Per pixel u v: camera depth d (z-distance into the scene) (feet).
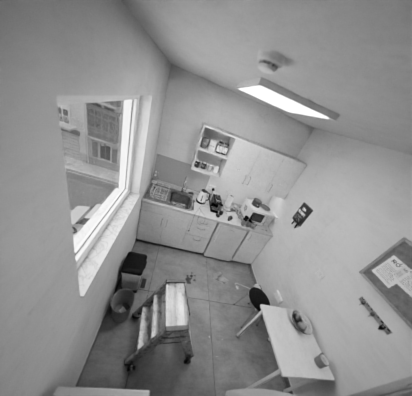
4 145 1.184
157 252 9.007
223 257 9.859
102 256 4.050
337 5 0.922
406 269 3.956
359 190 5.405
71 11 1.455
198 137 8.054
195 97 7.178
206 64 3.894
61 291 2.495
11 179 1.297
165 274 8.132
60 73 1.503
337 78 1.800
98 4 1.762
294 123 7.828
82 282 3.456
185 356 5.878
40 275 1.925
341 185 6.022
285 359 4.708
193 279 8.431
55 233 2.006
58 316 2.595
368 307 4.474
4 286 1.477
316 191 6.996
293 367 4.614
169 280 5.322
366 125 3.299
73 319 3.219
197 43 2.620
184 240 9.062
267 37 1.565
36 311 2.018
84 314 3.781
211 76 5.404
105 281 4.895
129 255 6.684
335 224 5.889
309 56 1.588
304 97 3.156
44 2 1.211
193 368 5.693
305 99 3.191
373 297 4.439
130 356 5.009
